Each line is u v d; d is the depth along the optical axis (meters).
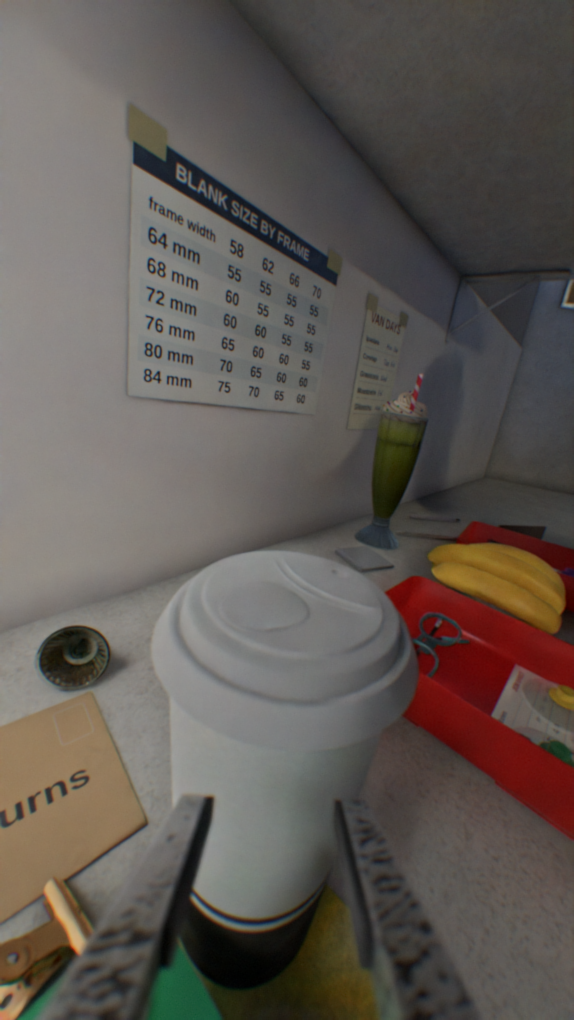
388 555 0.630
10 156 0.241
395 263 0.624
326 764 0.105
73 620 0.354
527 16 0.286
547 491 1.572
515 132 0.403
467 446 1.321
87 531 0.357
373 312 0.614
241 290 0.406
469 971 0.169
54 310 0.285
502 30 0.300
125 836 0.197
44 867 0.180
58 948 0.147
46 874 0.177
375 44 0.329
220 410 0.436
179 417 0.397
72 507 0.340
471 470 1.475
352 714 0.098
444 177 0.502
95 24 0.253
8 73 0.230
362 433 0.711
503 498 1.271
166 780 0.229
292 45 0.343
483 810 0.241
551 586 0.427
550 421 1.561
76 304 0.295
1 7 0.219
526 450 1.615
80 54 0.252
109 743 0.244
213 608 0.116
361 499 0.794
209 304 0.382
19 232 0.256
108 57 0.264
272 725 0.093
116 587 0.400
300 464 0.589
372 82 0.370
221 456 0.458
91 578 0.375
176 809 0.079
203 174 0.337
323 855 0.129
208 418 0.426
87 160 0.273
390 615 0.130
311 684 0.098
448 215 0.596
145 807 0.213
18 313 0.269
